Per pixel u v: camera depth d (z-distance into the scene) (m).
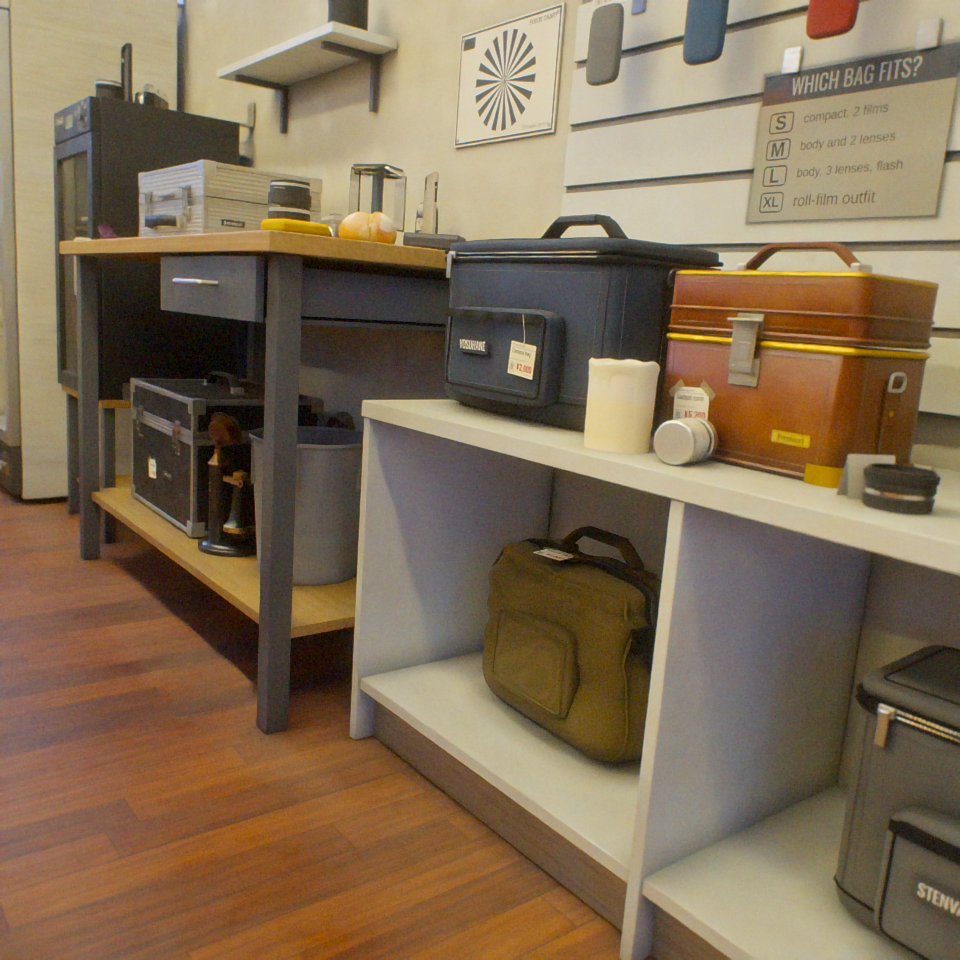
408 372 1.992
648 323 1.131
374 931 1.028
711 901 0.950
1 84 2.572
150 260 2.189
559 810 1.103
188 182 1.953
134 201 2.352
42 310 2.749
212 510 1.822
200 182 1.900
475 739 1.270
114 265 2.352
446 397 1.884
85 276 2.184
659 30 1.352
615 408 1.009
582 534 1.322
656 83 1.362
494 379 1.221
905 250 1.088
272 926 1.024
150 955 0.966
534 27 1.594
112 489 2.338
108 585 2.137
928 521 0.756
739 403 0.968
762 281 0.936
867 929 0.922
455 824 1.252
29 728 1.434
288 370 1.366
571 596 1.228
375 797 1.305
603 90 1.448
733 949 0.889
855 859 0.911
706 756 1.010
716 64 1.275
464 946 1.014
